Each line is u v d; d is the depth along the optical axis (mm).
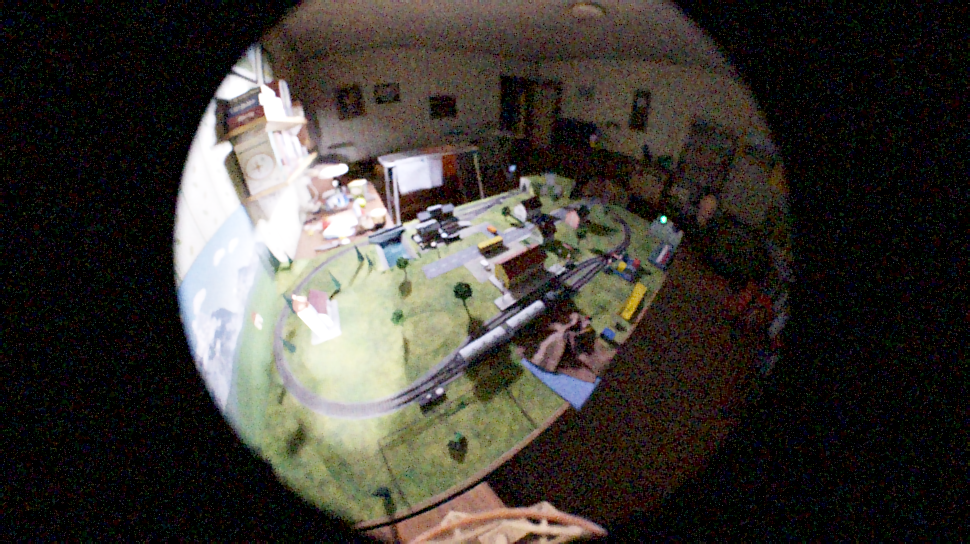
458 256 787
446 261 764
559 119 3634
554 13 1381
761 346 749
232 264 370
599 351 463
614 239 871
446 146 2255
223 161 362
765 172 1257
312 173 1454
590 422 861
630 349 1186
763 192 1377
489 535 159
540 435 840
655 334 1247
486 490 241
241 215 466
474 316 571
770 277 762
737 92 1146
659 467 549
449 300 617
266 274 558
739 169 1628
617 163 3041
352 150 2803
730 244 1461
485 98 3601
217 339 222
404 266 673
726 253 1524
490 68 3279
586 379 405
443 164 2393
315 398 347
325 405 339
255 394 265
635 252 791
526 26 1823
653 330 1276
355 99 2405
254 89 376
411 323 548
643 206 3070
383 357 462
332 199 1363
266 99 455
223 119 325
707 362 963
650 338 1228
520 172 4345
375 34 1661
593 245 835
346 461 252
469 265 745
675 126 2240
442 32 1993
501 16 1574
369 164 2954
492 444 315
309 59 1664
